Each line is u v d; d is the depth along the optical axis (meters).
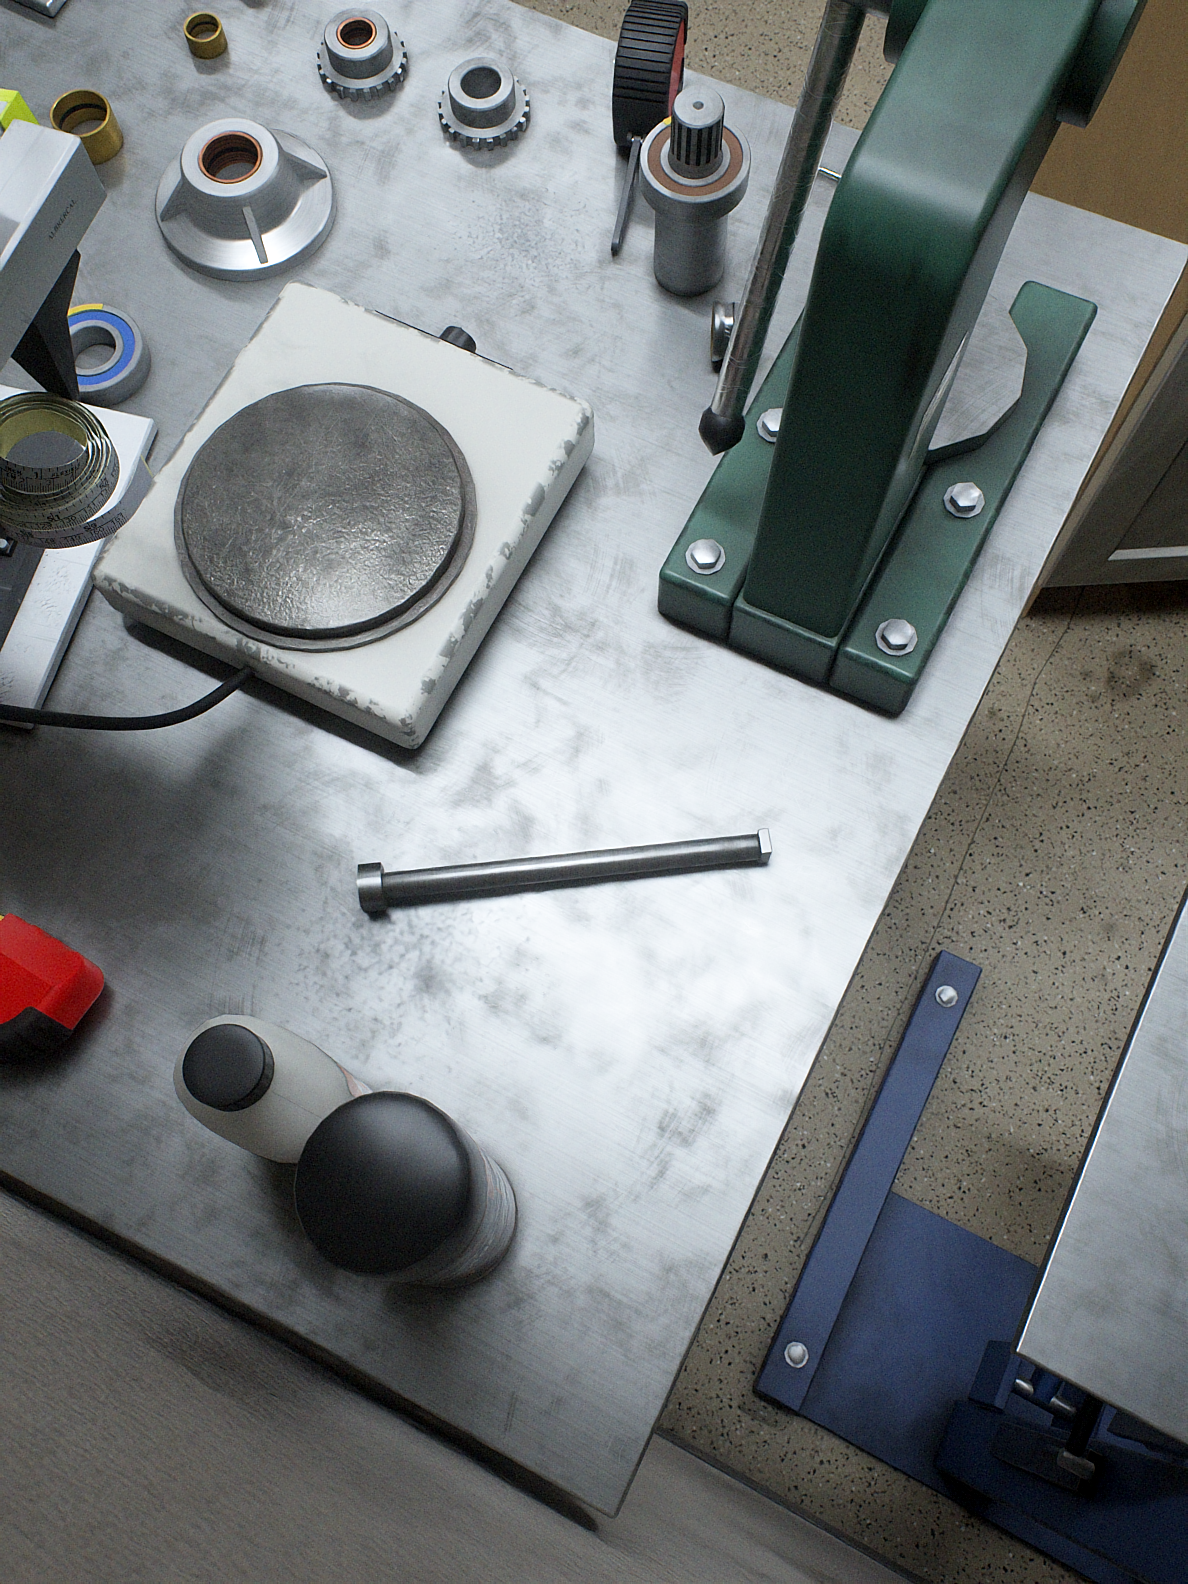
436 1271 0.526
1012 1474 1.180
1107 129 1.401
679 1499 0.954
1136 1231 0.821
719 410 0.690
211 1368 0.546
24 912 0.737
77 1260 0.625
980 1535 1.432
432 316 0.857
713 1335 1.500
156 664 0.784
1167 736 1.712
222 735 0.768
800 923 0.723
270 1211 0.683
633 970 0.717
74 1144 0.696
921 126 0.505
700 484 0.812
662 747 0.758
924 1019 1.570
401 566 0.730
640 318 0.852
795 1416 1.472
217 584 0.729
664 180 0.778
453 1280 0.607
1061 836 1.673
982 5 0.511
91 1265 0.631
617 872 0.721
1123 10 0.520
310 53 0.927
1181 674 1.739
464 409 0.775
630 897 0.730
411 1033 0.709
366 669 0.724
